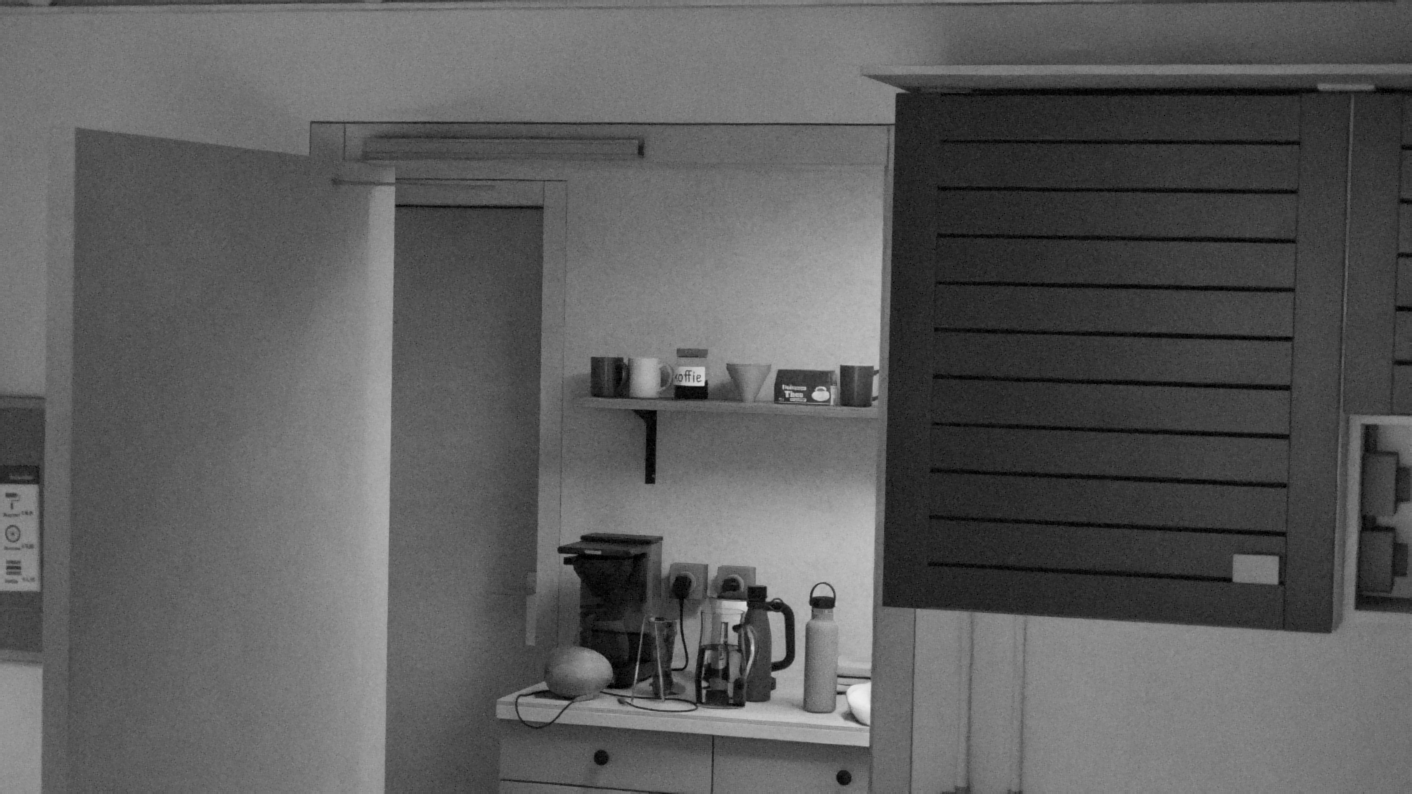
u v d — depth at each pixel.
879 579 3.879
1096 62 3.753
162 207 3.470
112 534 3.376
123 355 3.387
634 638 6.084
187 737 3.590
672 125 3.949
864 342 6.082
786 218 6.126
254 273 3.731
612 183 6.253
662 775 5.658
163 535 3.505
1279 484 3.349
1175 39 3.718
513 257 6.505
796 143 3.892
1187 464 3.380
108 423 3.357
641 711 5.645
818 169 4.044
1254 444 3.353
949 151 3.458
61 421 3.276
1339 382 3.319
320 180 3.926
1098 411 3.412
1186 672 3.748
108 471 3.361
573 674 5.732
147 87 4.213
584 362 6.292
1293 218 3.328
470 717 6.588
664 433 6.238
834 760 5.540
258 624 3.783
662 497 6.245
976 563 3.469
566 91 3.998
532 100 4.015
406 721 6.641
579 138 3.994
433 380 6.583
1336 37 3.652
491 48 4.032
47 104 4.269
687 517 6.228
